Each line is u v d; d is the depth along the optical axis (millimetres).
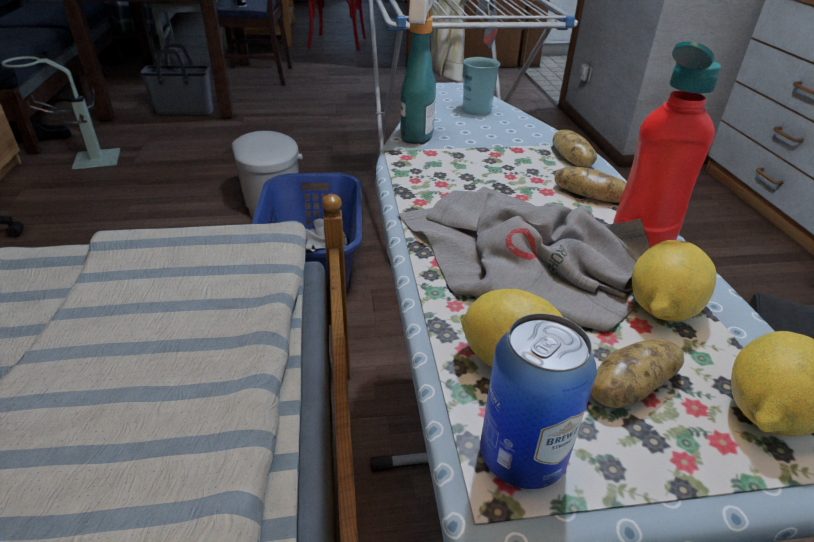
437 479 418
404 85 860
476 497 400
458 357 513
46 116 3238
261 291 1128
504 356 357
